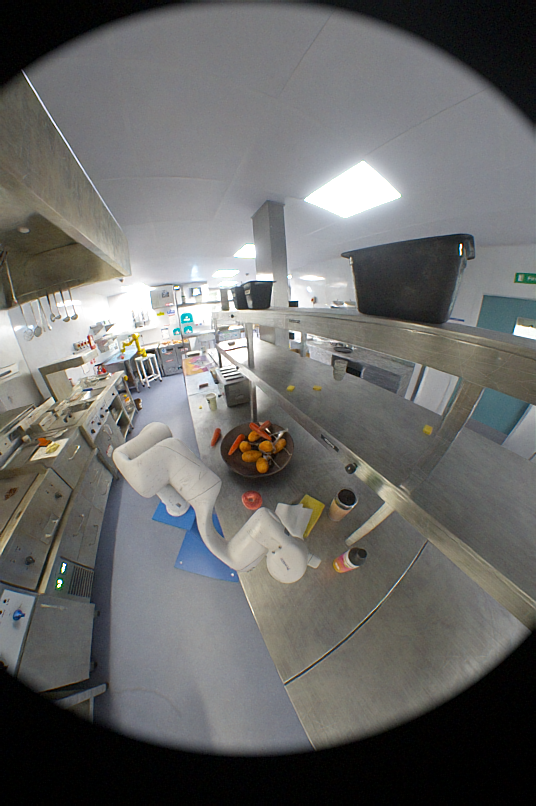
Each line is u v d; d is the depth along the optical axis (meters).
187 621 0.494
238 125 0.347
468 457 0.240
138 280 2.940
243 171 0.649
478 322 1.107
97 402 1.522
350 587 0.281
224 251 2.190
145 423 2.558
